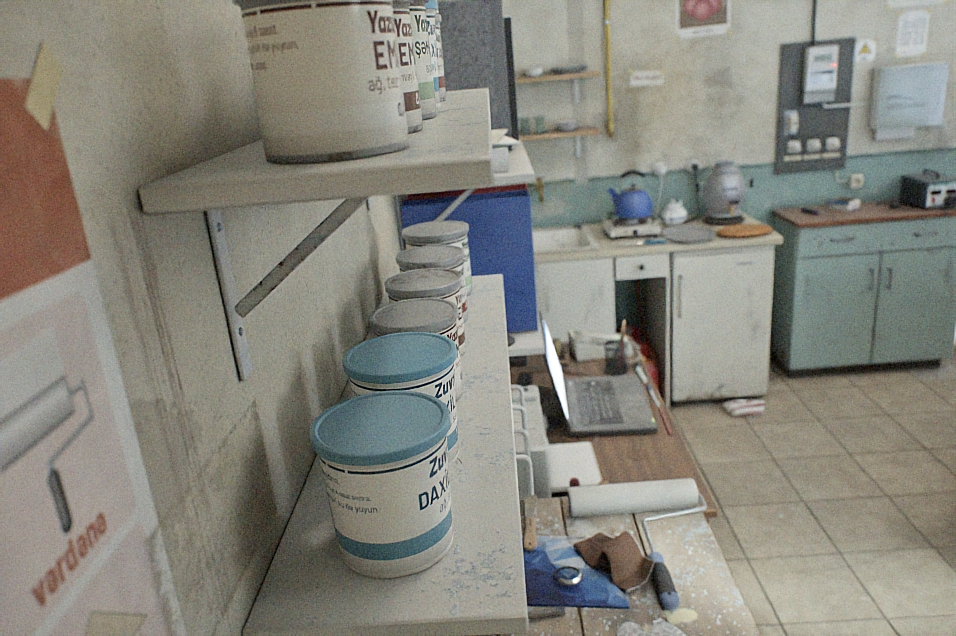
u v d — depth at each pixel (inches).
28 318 13.64
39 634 13.28
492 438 32.40
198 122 22.31
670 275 144.91
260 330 26.49
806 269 151.22
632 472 77.43
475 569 24.28
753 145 156.56
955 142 155.62
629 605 52.08
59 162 14.99
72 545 14.45
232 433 23.14
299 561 25.48
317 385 33.71
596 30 149.53
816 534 111.47
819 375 161.41
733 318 145.28
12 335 13.17
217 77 24.16
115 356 16.56
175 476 19.07
